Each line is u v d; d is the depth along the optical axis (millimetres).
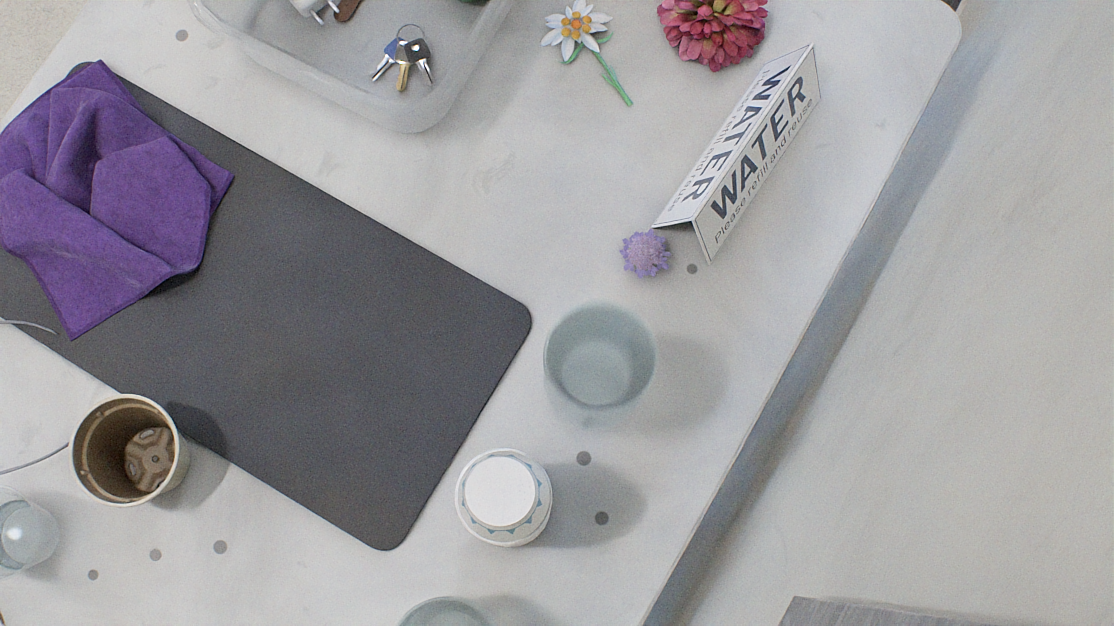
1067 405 435
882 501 630
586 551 1013
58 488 1021
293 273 1060
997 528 436
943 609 444
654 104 1100
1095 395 413
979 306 659
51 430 1032
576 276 1065
